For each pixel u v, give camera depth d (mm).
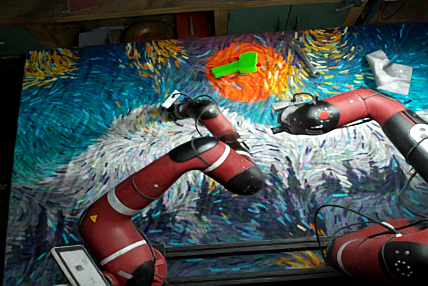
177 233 1294
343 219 1293
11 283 1246
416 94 1469
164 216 1318
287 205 1318
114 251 871
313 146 1400
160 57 1577
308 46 1572
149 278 888
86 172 1391
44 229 1314
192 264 1253
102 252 876
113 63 1573
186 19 2299
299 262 1244
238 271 1239
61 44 2043
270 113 1459
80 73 1560
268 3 1674
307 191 1335
